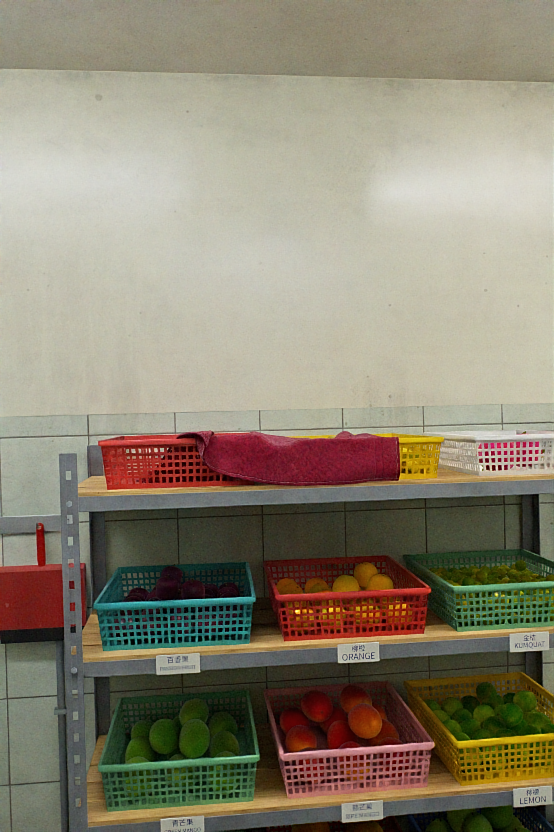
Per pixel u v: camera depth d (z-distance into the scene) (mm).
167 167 2242
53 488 2211
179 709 2198
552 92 2376
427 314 2335
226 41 2063
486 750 1899
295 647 1785
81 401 2218
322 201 2295
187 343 2252
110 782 1769
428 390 2337
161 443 1760
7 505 2197
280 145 2280
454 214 2343
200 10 1901
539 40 2101
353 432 2311
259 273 2275
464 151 2345
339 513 2308
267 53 2138
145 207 2236
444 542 2346
